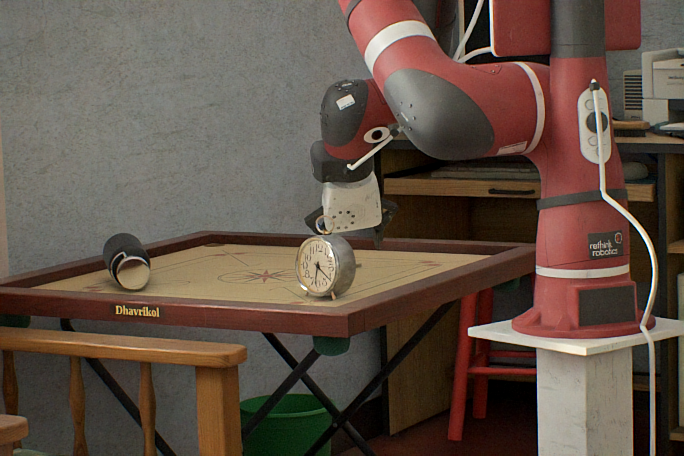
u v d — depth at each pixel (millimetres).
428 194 4648
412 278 3409
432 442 4764
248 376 4338
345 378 4717
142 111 3957
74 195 3771
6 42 3576
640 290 4985
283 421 4092
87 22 3787
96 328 3846
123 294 3225
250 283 3418
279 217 4430
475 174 4676
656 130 4514
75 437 3178
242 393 4319
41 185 3681
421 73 2784
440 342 5022
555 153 2813
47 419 3719
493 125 2776
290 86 4453
